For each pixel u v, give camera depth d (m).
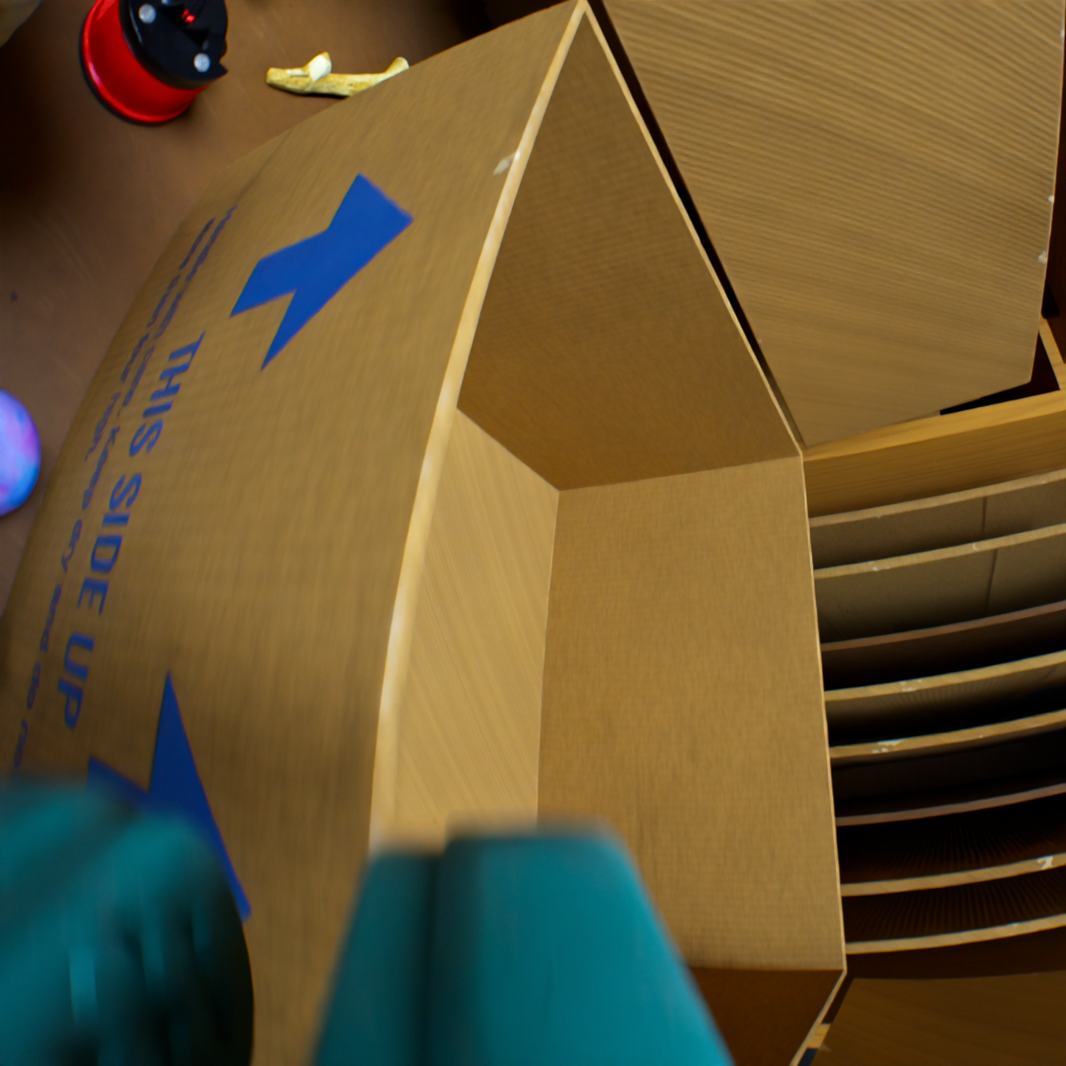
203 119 0.200
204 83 0.169
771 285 0.295
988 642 0.480
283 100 0.248
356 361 0.099
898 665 0.523
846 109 0.228
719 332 0.307
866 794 0.750
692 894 0.263
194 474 0.095
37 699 0.069
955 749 0.526
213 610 0.074
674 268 0.270
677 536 0.401
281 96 0.247
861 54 0.211
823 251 0.283
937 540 0.519
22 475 0.094
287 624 0.070
